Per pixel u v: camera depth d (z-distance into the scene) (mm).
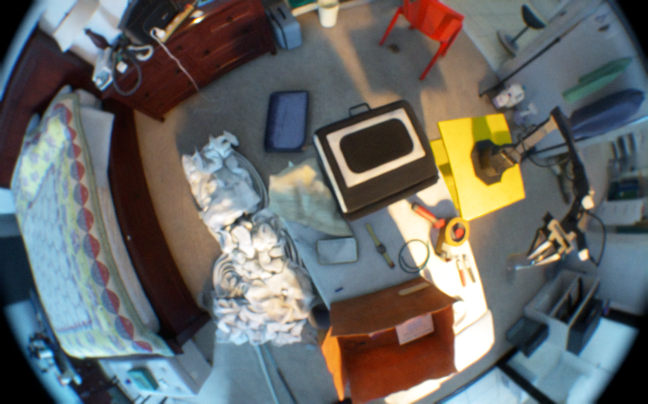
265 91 1591
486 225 1495
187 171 1307
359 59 1614
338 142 575
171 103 1445
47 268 666
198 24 938
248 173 1416
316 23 1652
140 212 1269
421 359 562
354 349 723
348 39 1633
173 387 942
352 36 1636
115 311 717
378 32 1642
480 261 1470
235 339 1263
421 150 573
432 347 602
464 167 825
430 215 731
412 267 757
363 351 714
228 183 1409
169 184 1532
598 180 1520
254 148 1552
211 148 1359
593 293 766
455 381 1357
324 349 489
